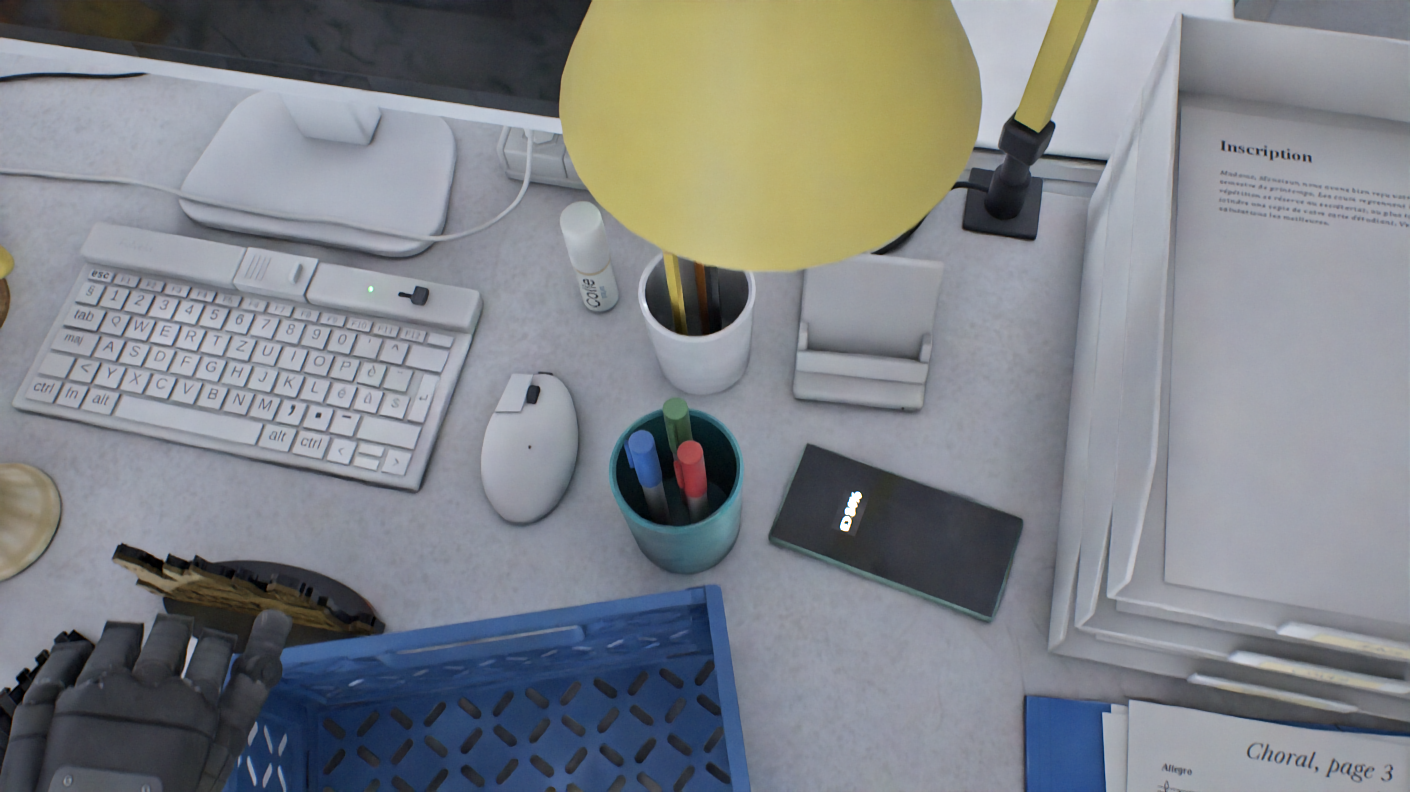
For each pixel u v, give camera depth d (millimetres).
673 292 671
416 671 622
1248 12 1325
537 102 686
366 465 727
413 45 663
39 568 719
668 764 646
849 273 703
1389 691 592
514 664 640
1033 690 664
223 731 425
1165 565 557
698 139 329
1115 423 599
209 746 410
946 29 344
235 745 427
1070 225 795
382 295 770
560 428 714
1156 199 598
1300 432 585
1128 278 630
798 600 692
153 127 862
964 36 367
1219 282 623
